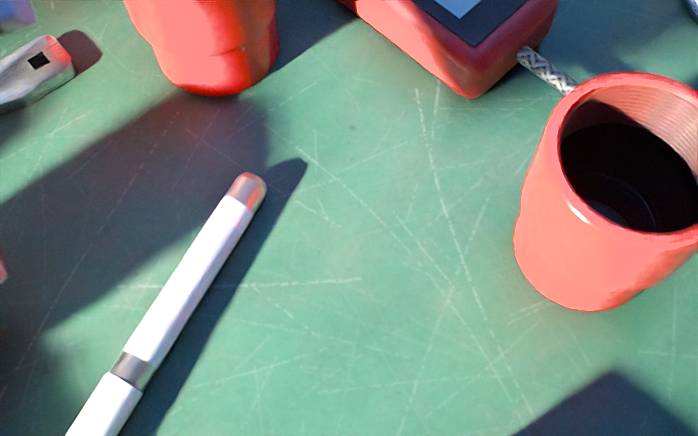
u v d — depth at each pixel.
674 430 0.286
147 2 0.289
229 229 0.307
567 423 0.288
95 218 0.325
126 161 0.337
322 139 0.342
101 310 0.307
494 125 0.345
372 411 0.290
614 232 0.234
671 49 0.363
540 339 0.302
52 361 0.298
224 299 0.309
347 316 0.306
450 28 0.325
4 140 0.341
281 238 0.321
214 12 0.294
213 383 0.294
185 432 0.286
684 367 0.297
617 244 0.237
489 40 0.324
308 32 0.367
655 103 0.266
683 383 0.294
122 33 0.367
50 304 0.308
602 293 0.285
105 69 0.358
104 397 0.274
